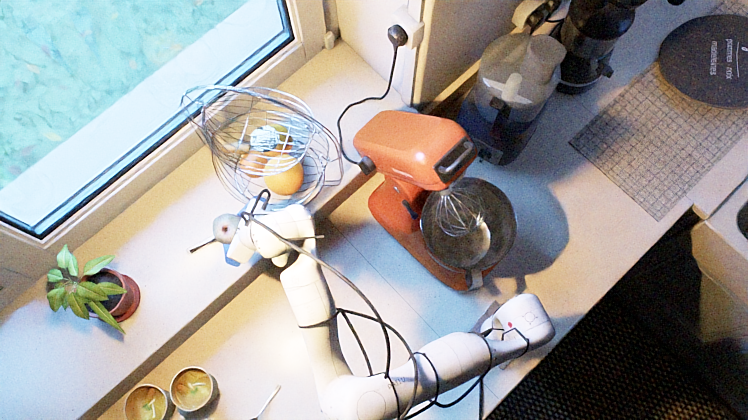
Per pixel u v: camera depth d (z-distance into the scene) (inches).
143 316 57.51
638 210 65.14
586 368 94.80
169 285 58.33
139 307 57.75
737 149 67.04
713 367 90.27
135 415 57.10
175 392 57.53
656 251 79.62
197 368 57.13
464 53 61.42
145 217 60.23
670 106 68.34
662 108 68.28
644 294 90.67
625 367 94.82
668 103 68.45
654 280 86.70
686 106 68.33
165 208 60.49
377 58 62.07
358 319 62.04
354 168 61.58
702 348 88.35
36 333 57.12
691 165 66.36
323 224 64.86
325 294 40.45
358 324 61.89
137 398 57.52
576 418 92.74
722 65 67.36
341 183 61.14
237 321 62.03
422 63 55.35
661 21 71.59
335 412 40.06
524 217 64.98
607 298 97.83
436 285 62.97
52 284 58.41
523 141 61.56
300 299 39.96
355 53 65.25
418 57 54.63
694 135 67.35
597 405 93.26
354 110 63.38
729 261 67.07
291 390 60.12
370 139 54.68
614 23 58.35
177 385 57.84
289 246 40.06
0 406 55.31
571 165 66.60
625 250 63.92
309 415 59.46
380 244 64.22
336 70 64.69
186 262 58.95
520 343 47.43
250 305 62.48
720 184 65.91
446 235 62.25
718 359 86.93
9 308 57.78
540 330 48.45
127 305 56.17
